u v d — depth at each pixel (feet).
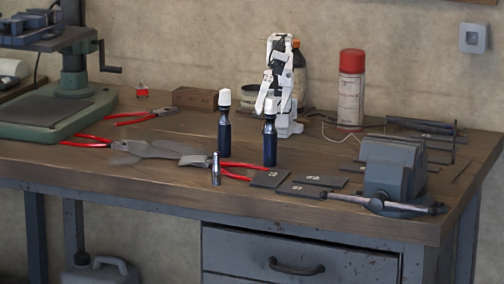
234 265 8.614
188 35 10.581
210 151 9.154
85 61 10.090
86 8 10.903
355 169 8.726
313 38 10.133
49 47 9.126
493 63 9.589
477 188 8.833
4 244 12.088
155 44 10.735
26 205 11.539
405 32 9.802
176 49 10.668
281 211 8.182
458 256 9.860
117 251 11.560
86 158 8.968
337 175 8.660
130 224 11.408
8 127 9.355
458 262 9.876
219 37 10.470
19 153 9.065
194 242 11.188
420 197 7.933
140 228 11.377
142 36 10.762
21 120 9.435
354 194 8.176
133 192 8.602
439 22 9.665
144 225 11.349
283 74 8.709
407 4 9.725
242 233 8.512
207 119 9.943
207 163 8.764
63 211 11.284
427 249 8.074
